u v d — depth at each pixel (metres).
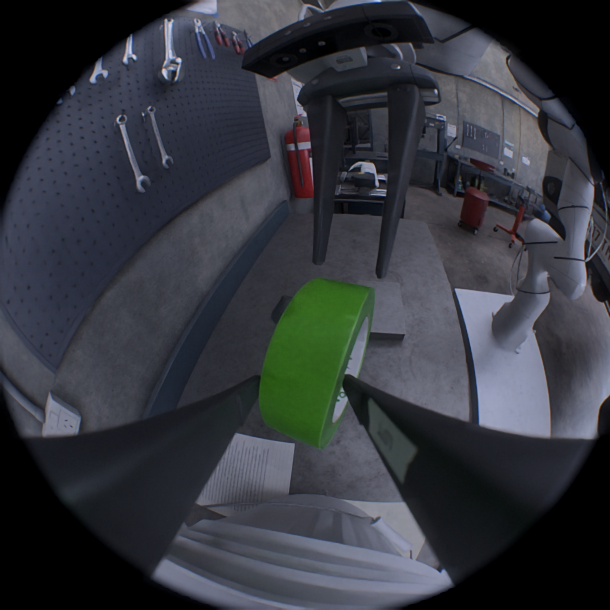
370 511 0.214
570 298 0.167
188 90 0.234
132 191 0.242
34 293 0.074
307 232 0.836
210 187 0.456
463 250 2.042
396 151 0.081
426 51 0.052
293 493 0.260
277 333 0.097
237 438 0.344
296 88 0.799
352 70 0.068
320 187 0.114
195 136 0.339
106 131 0.117
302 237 0.813
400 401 0.052
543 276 0.273
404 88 0.060
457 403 0.324
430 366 0.397
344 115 0.107
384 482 0.253
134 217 0.266
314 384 0.084
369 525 0.136
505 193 2.961
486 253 1.968
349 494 0.248
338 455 0.307
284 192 0.965
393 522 0.183
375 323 0.464
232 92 0.374
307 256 0.719
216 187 0.502
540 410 0.242
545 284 0.270
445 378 0.369
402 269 0.618
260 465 0.303
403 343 0.449
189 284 0.475
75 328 0.165
